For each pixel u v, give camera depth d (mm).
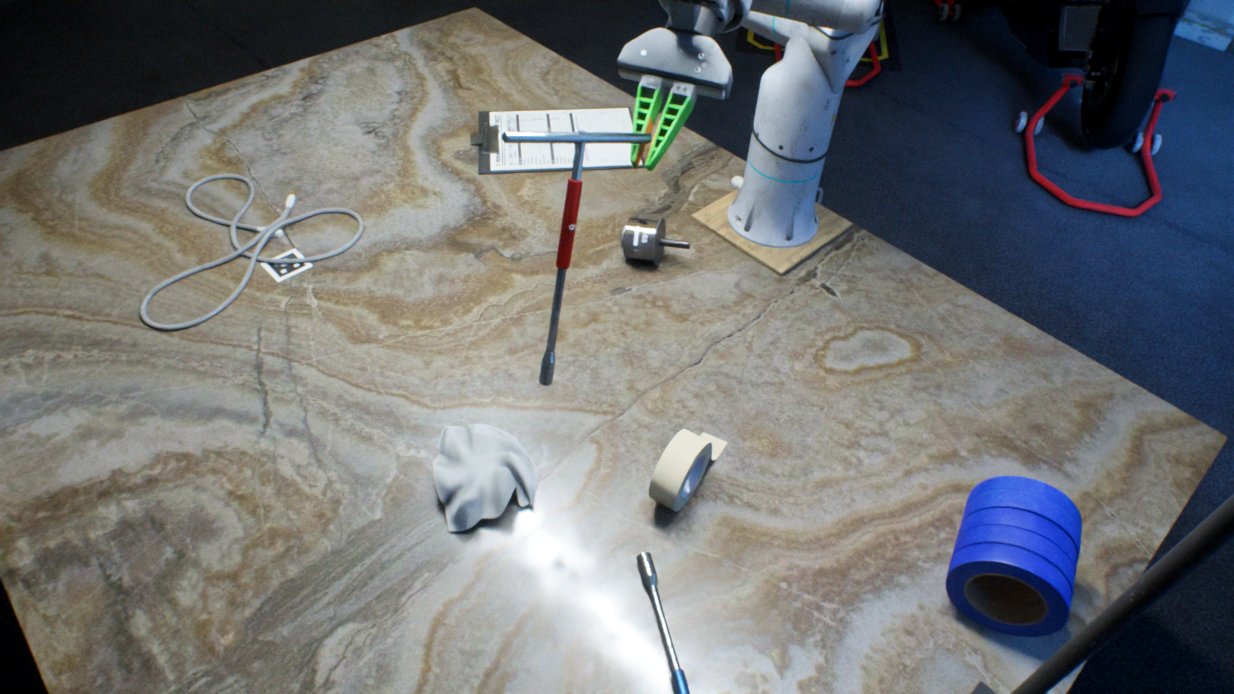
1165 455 1032
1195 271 2681
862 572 892
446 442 971
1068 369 1136
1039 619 804
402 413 1023
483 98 1606
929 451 1019
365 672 789
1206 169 3152
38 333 1092
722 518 934
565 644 818
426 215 1322
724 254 1285
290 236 1266
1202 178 3103
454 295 1186
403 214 1321
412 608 838
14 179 1339
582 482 960
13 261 1194
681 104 761
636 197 1387
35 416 992
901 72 3629
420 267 1228
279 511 913
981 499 860
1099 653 1713
